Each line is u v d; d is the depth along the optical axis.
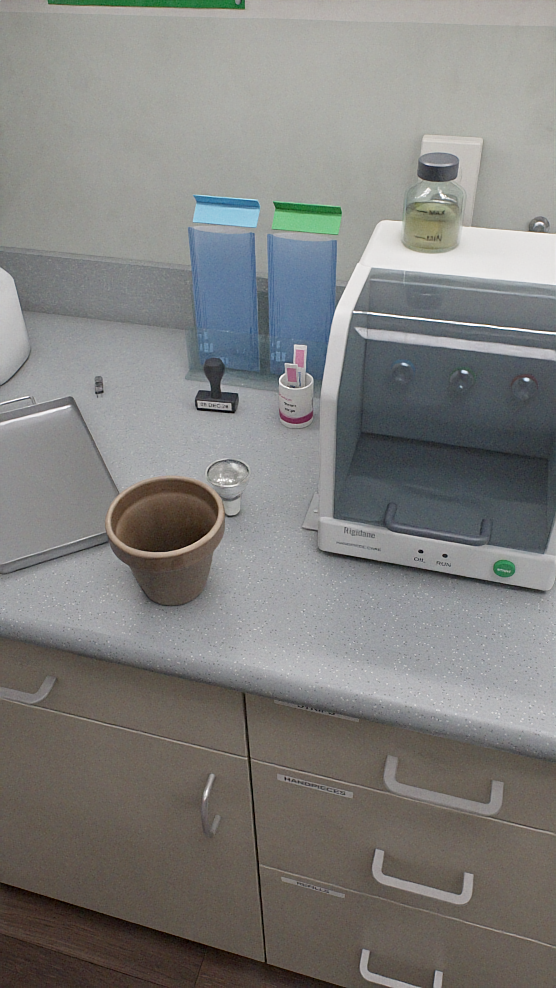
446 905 0.950
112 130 1.068
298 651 0.737
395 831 0.870
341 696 0.704
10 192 1.172
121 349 1.177
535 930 0.928
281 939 1.166
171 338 1.199
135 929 1.396
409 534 0.731
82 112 1.064
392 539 0.785
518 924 0.930
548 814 0.768
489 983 1.061
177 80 1.003
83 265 1.194
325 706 0.714
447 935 1.002
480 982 1.067
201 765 0.896
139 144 1.070
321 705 0.714
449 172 0.747
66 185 1.139
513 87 0.905
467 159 0.943
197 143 1.047
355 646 0.740
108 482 0.933
